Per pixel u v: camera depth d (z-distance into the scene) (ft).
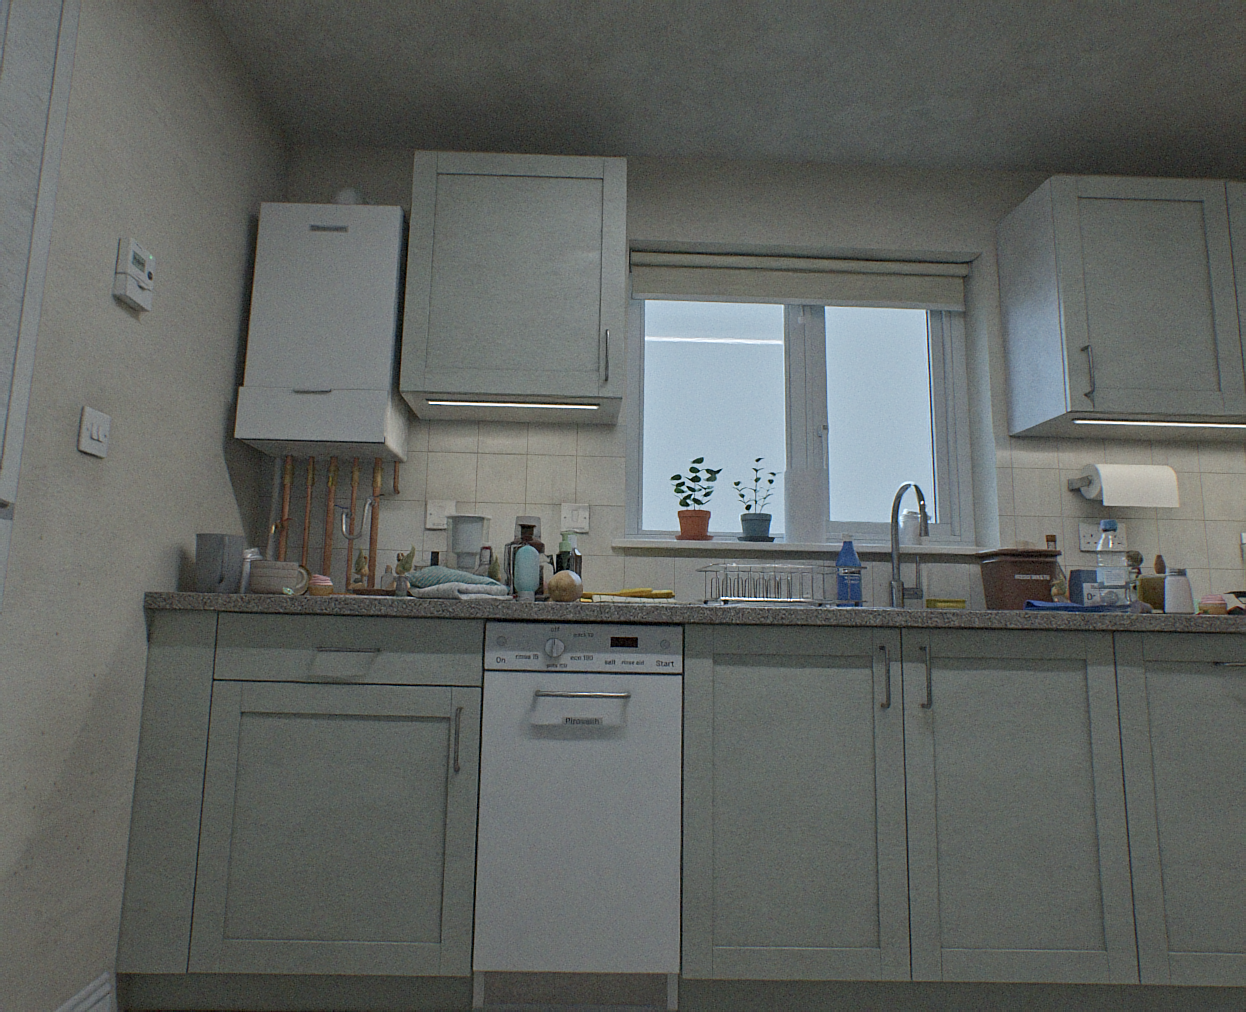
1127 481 7.843
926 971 5.745
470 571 7.954
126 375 5.565
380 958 5.656
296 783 5.843
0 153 4.301
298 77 7.519
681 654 6.028
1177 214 7.639
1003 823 5.940
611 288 7.339
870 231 8.656
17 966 4.599
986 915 5.837
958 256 8.765
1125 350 7.414
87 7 5.024
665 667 6.010
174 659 5.930
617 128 8.219
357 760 5.880
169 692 5.893
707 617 5.960
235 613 5.994
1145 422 7.544
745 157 8.685
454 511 8.011
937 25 6.684
